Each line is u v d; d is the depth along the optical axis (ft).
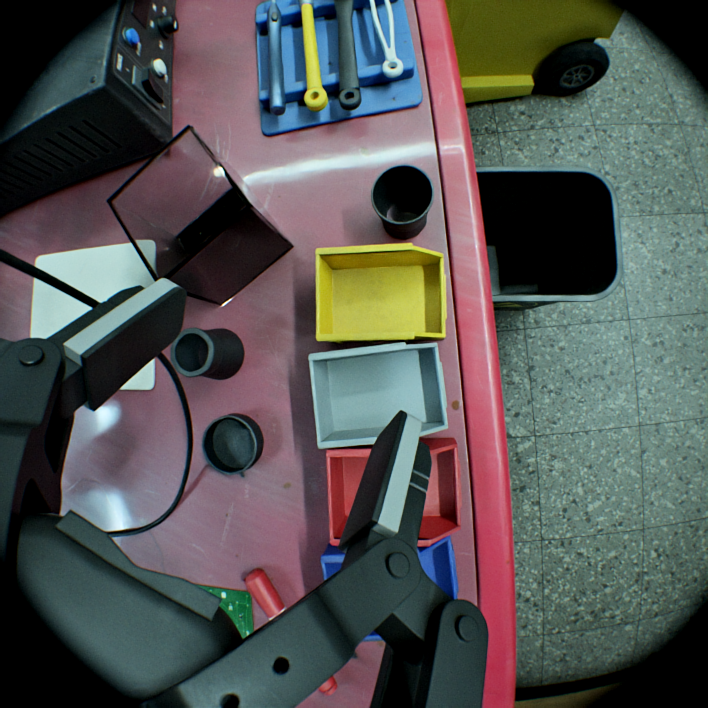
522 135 3.462
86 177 1.061
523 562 3.259
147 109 0.872
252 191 0.976
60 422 0.266
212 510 0.945
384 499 0.279
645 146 3.288
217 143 1.000
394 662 0.253
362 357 0.902
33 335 1.047
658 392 3.173
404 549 0.254
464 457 0.867
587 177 2.213
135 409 0.991
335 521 0.788
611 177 3.325
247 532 0.929
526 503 3.288
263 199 0.970
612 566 3.140
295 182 0.960
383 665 0.255
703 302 3.148
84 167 0.976
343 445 0.769
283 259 0.953
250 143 0.985
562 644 3.154
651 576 3.077
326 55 0.956
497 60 3.017
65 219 1.064
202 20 1.039
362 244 0.927
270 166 0.973
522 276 3.380
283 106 0.890
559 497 3.250
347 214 0.936
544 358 3.336
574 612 3.161
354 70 0.876
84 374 0.266
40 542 0.169
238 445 0.935
